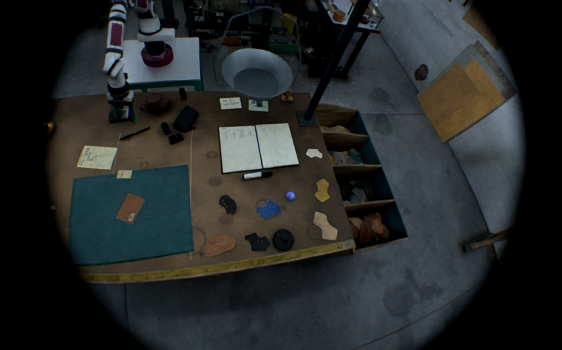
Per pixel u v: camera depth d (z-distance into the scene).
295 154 0.981
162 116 0.947
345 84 2.677
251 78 0.849
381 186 1.281
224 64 0.773
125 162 0.810
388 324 1.446
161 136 0.899
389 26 3.398
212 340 1.204
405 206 1.988
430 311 1.539
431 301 1.584
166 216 0.751
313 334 1.336
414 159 2.310
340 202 0.926
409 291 1.599
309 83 2.541
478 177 2.219
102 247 0.648
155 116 0.939
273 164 0.932
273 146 0.977
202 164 0.878
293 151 0.986
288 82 0.806
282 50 2.704
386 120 2.516
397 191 2.053
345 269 1.599
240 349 1.210
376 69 3.008
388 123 2.498
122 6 0.594
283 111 1.110
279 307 1.385
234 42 2.589
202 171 0.864
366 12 1.895
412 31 2.960
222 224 0.782
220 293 1.355
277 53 2.681
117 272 0.626
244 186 0.871
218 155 0.913
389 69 3.092
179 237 0.727
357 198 1.265
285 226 0.827
